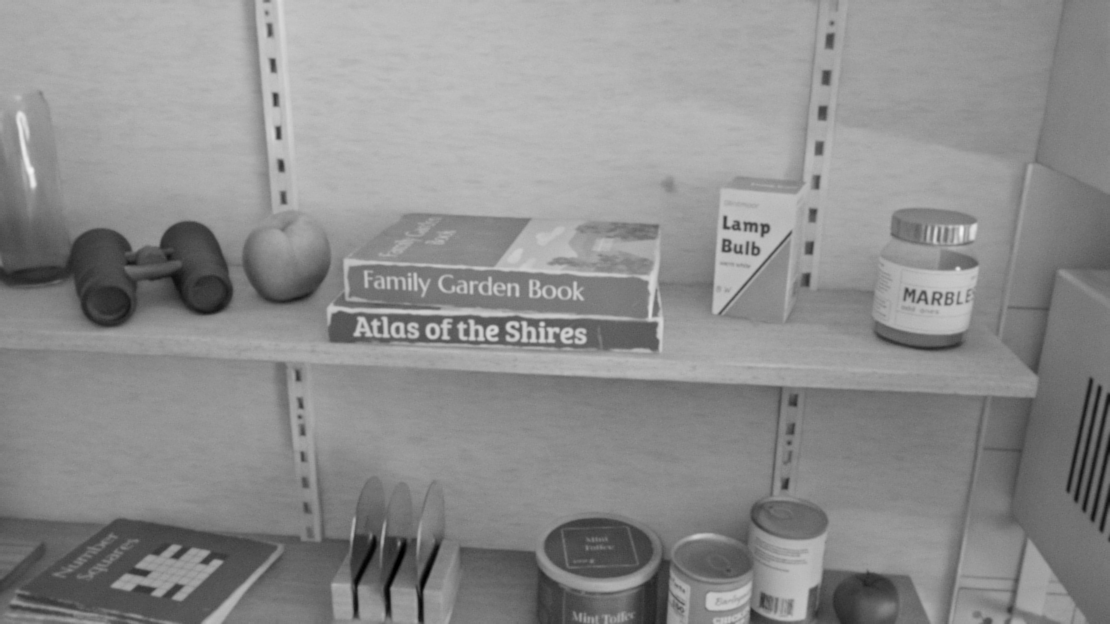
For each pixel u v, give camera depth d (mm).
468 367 752
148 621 888
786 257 802
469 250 788
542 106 894
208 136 933
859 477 986
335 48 894
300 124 920
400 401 1006
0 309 826
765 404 970
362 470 1037
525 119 899
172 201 958
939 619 1032
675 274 934
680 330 801
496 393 993
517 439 1008
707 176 901
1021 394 718
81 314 817
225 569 965
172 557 984
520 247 800
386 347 753
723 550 864
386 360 756
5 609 935
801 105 872
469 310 750
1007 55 842
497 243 812
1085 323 800
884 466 980
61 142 948
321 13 885
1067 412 826
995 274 906
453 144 913
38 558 1018
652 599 895
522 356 745
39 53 921
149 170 949
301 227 834
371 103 908
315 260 838
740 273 822
